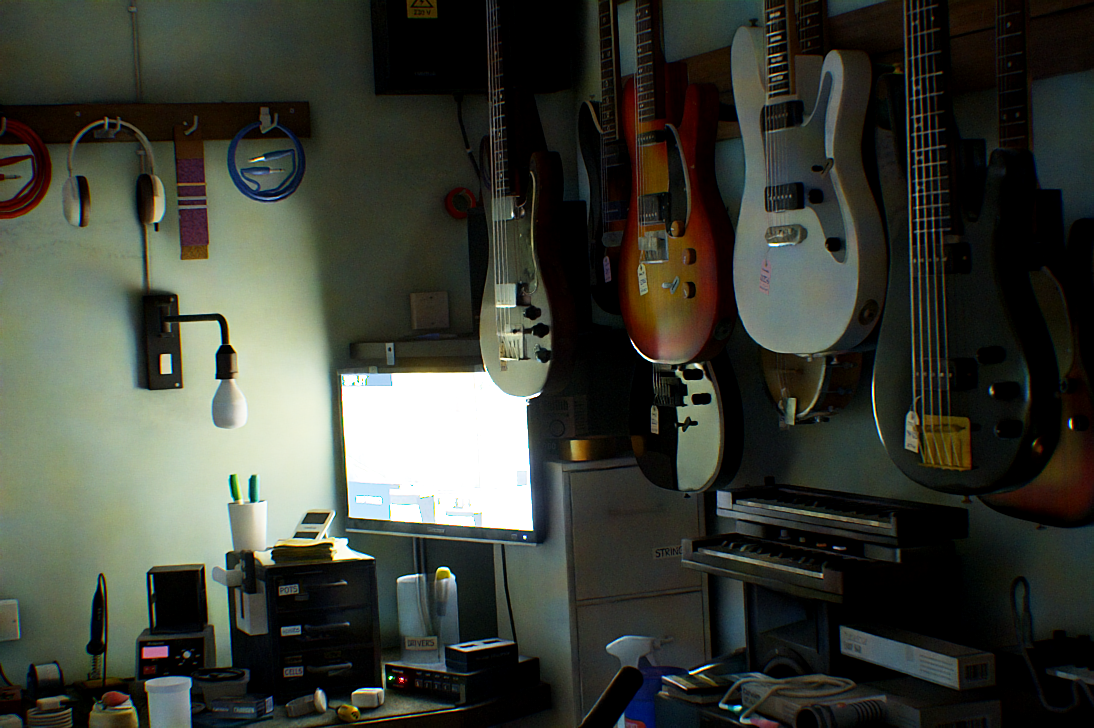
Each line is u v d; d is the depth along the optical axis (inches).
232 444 145.04
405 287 150.03
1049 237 93.87
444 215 151.14
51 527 140.04
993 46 102.67
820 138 97.09
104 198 141.09
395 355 145.03
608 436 134.92
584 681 132.57
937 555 98.50
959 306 85.84
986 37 103.19
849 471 120.30
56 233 139.82
